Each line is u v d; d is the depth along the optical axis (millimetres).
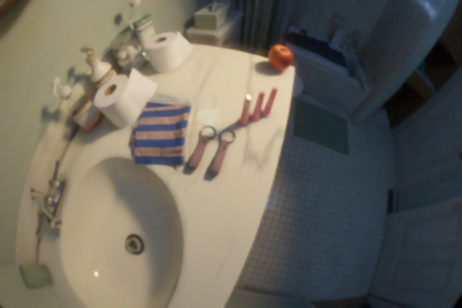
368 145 1238
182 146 273
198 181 272
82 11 180
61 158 279
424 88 615
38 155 199
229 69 391
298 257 869
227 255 220
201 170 280
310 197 1052
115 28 319
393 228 756
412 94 912
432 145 609
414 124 911
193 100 324
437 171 496
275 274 824
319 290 726
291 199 1051
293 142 1237
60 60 201
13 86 90
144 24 338
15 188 125
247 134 311
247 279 815
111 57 351
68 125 287
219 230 238
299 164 1160
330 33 1269
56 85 174
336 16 1039
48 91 201
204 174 277
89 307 128
